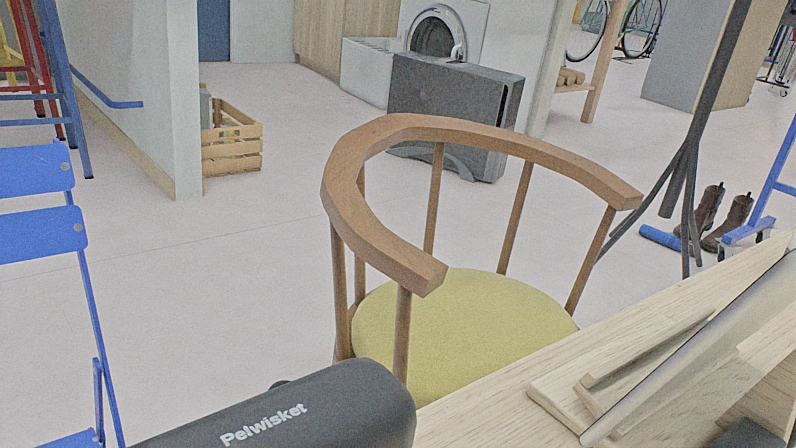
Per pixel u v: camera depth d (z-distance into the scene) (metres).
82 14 2.711
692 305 0.584
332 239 0.879
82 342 1.520
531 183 2.917
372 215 0.802
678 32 4.604
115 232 2.007
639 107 4.638
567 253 2.304
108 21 2.443
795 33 5.819
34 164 0.609
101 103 2.768
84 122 2.847
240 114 2.642
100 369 0.644
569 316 1.114
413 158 3.015
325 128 3.245
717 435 0.410
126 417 1.328
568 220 2.581
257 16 4.171
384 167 2.854
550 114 4.122
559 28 3.217
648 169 3.332
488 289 1.140
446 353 0.952
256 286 1.833
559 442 0.401
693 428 0.413
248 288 1.818
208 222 2.149
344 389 0.176
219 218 2.186
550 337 1.034
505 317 1.062
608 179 1.078
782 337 0.554
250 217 2.224
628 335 0.502
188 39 2.037
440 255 2.157
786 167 3.714
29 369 1.416
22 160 0.603
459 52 3.036
